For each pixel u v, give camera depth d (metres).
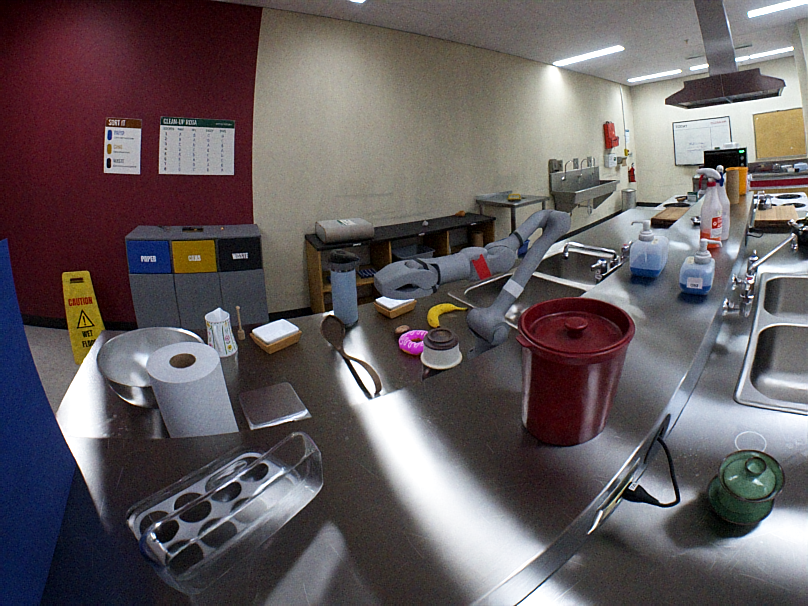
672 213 1.815
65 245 1.433
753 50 3.598
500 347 0.562
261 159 2.432
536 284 1.249
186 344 0.387
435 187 3.324
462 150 3.586
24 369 0.118
